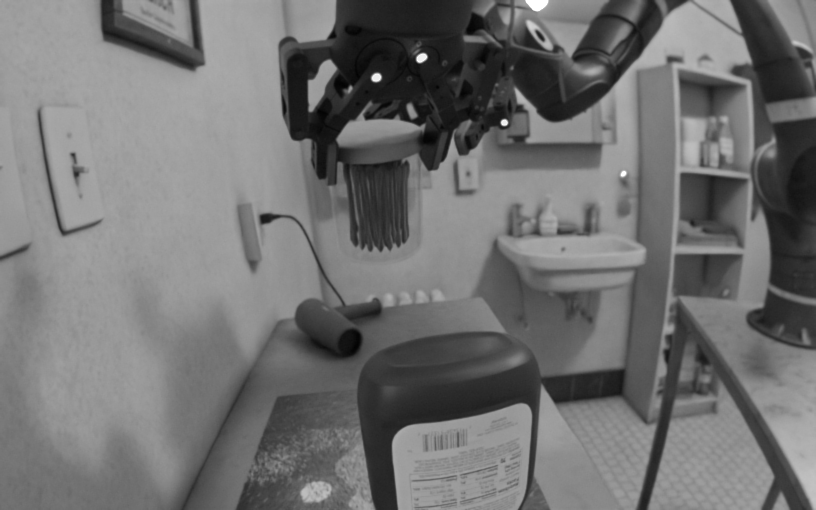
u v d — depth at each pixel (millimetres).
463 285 1924
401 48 221
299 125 247
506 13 412
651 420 1950
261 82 1076
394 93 249
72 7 294
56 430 326
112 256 427
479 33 241
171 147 566
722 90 1399
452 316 1016
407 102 396
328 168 287
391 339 933
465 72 267
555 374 2127
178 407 563
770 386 583
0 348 267
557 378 2126
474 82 262
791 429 484
